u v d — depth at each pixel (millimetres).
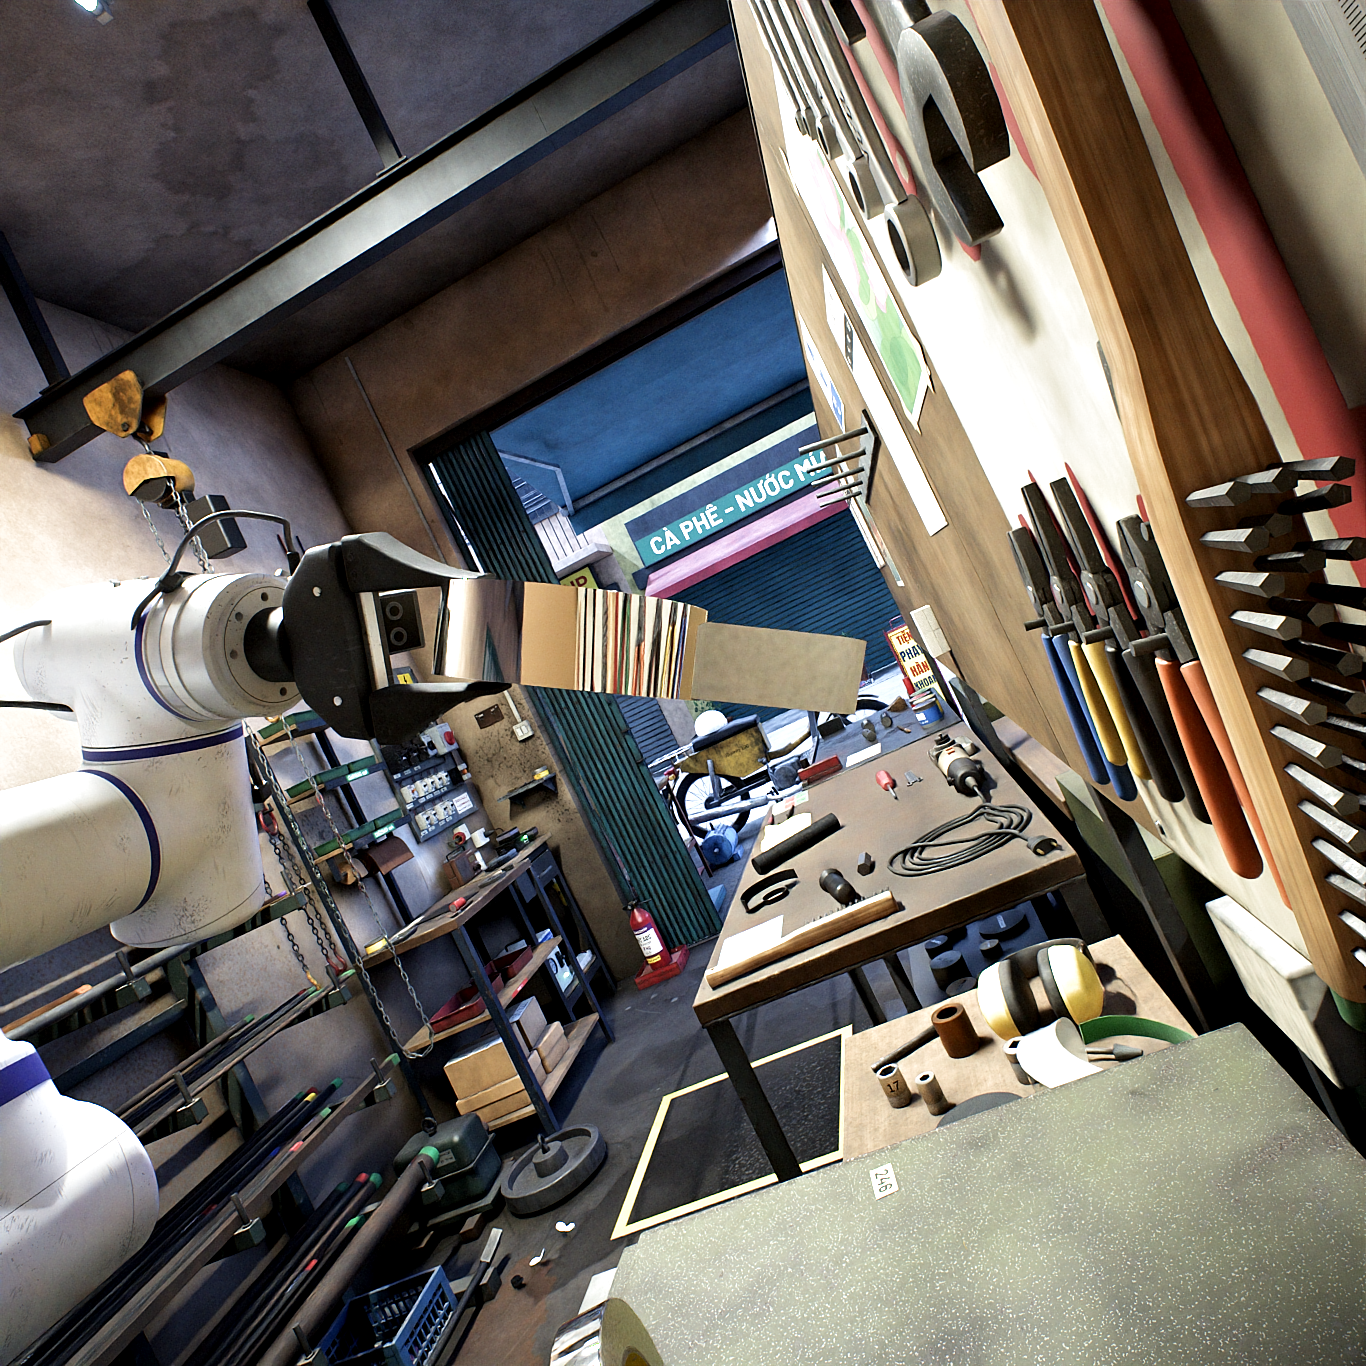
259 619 574
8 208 2848
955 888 1236
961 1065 1008
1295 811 216
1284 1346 394
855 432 1233
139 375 2852
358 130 3222
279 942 2992
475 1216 2823
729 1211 674
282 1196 2507
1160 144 223
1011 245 359
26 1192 745
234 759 646
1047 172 214
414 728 551
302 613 556
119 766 595
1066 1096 622
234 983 2752
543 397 4614
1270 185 190
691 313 4455
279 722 3219
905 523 1407
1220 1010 886
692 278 4312
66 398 2903
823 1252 584
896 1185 614
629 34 2514
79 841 536
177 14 2493
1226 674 216
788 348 5341
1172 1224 481
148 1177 827
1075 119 203
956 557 1001
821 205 774
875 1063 1076
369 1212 2472
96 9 2002
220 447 3935
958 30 251
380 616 575
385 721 554
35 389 3073
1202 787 373
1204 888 1033
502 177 2621
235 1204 1897
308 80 2912
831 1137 2413
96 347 3464
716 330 4920
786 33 503
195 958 2551
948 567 1120
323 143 3204
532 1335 2192
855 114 401
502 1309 2353
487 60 3186
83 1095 2193
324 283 2715
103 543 3050
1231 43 182
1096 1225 504
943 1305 499
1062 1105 615
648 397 5252
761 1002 1252
